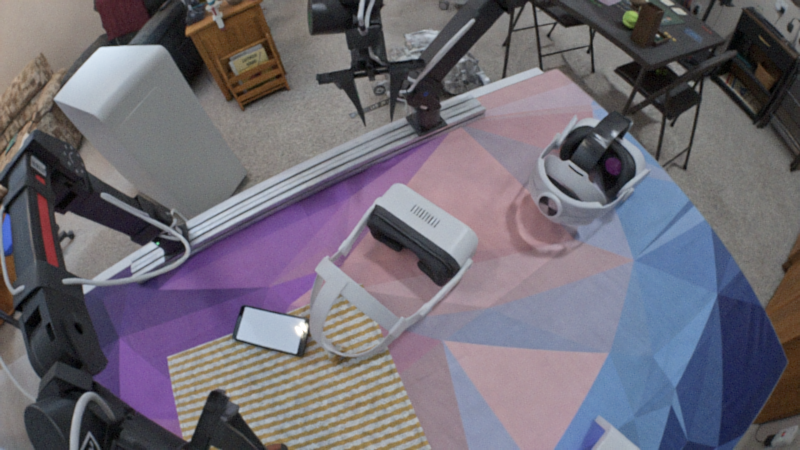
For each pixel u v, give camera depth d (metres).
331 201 0.712
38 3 1.457
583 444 0.447
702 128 1.729
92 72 1.076
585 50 2.139
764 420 0.738
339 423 0.498
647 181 0.674
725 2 1.416
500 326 0.561
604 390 0.485
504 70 1.913
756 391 0.409
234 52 1.794
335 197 0.716
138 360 0.563
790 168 1.519
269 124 1.975
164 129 1.171
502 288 0.593
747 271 1.251
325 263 0.464
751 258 1.279
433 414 0.500
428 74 0.615
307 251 0.660
